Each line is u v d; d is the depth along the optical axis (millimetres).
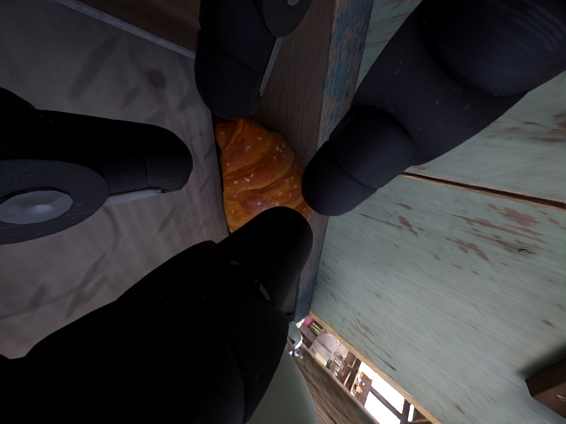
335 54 166
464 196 184
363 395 3097
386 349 327
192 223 123
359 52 195
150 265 112
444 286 225
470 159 172
